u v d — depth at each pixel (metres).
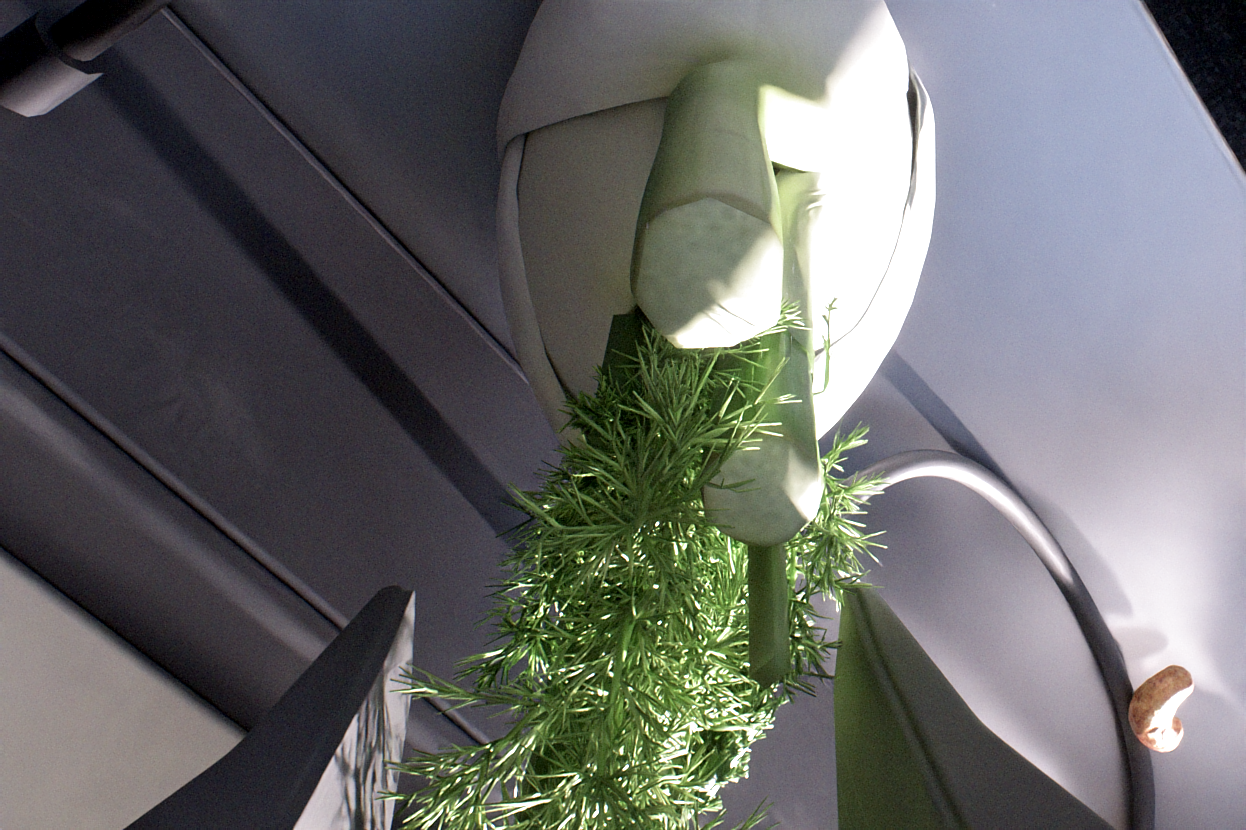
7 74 0.200
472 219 0.285
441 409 0.259
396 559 0.224
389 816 0.116
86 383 0.187
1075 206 0.302
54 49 0.200
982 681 0.360
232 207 0.236
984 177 0.296
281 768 0.091
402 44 0.267
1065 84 0.289
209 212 0.230
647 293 0.101
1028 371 0.319
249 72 0.265
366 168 0.277
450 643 0.224
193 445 0.198
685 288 0.101
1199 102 0.297
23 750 0.167
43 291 0.189
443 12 0.265
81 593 0.188
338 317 0.246
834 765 0.321
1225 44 1.263
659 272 0.100
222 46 0.263
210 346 0.213
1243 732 0.381
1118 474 0.336
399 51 0.267
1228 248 0.312
